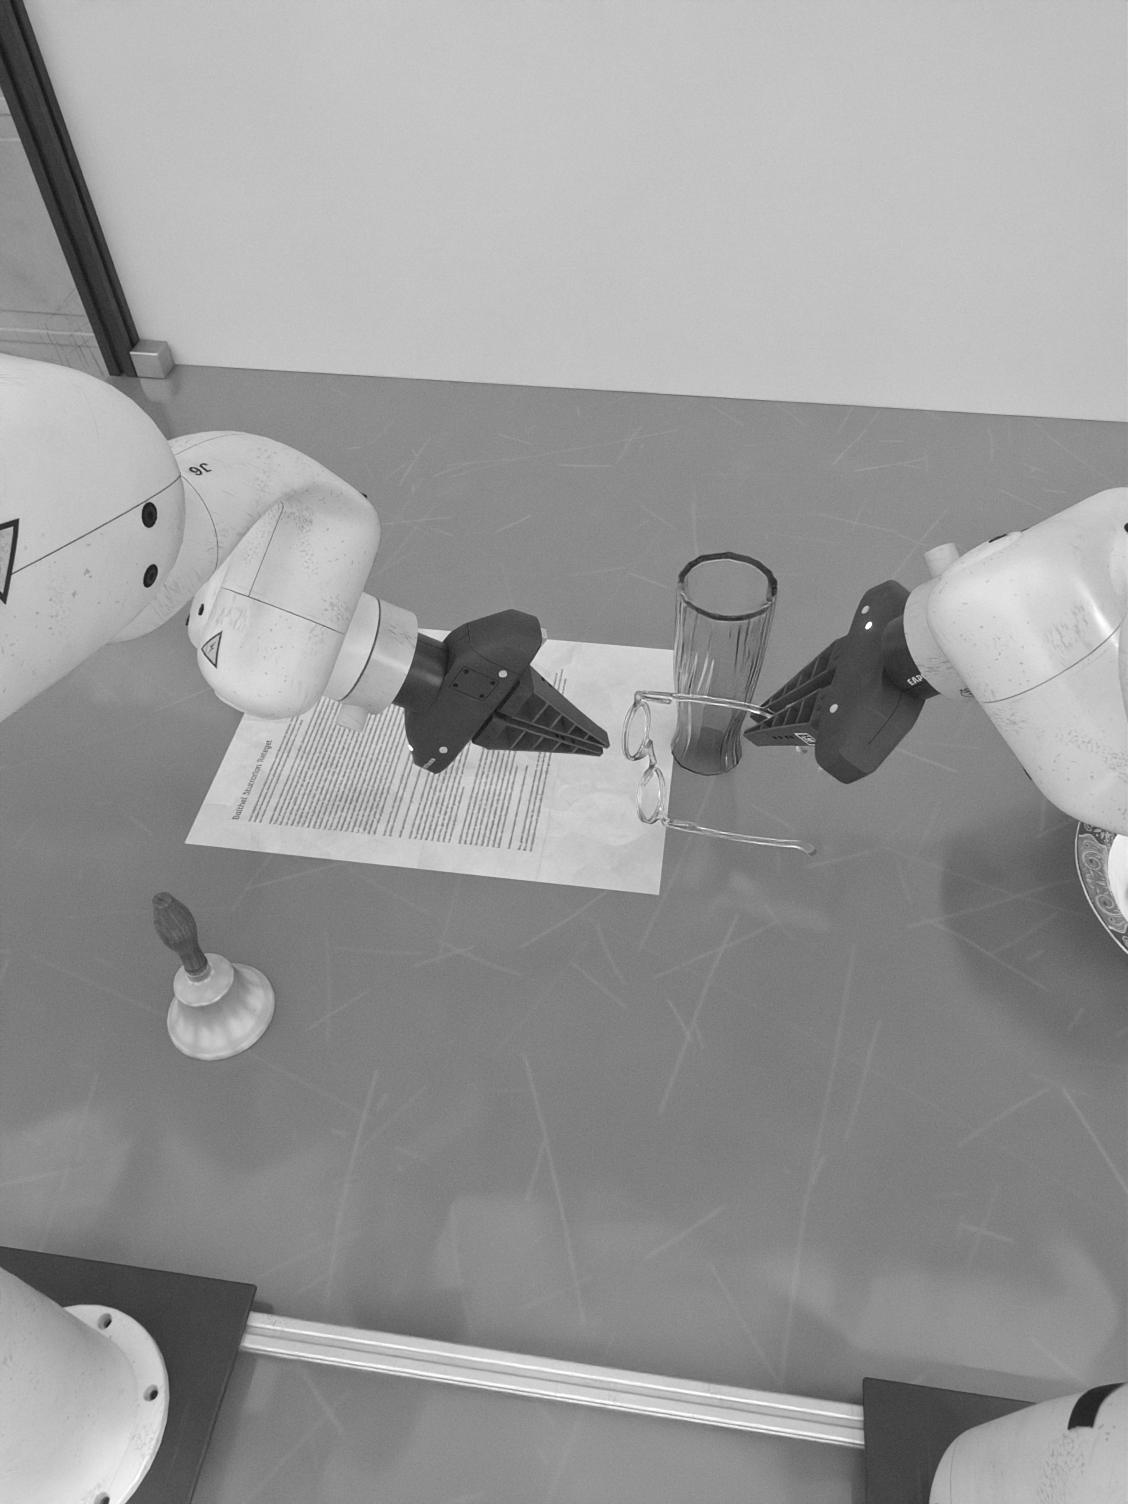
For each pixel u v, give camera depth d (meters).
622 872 0.916
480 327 1.371
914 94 1.108
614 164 1.200
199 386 1.437
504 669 0.727
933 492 1.259
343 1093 0.793
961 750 1.000
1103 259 1.205
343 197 1.270
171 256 1.356
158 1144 0.770
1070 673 0.472
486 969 0.858
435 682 0.724
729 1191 0.743
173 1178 0.754
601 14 1.093
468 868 0.922
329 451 1.333
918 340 1.305
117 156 1.270
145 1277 0.687
